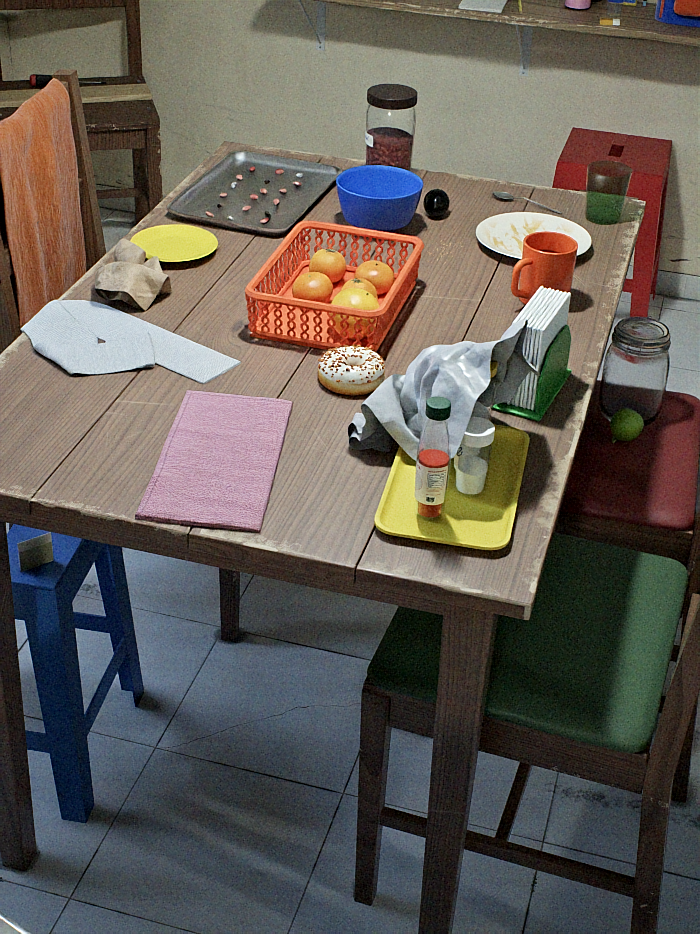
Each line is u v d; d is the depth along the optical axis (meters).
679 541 2.191
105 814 2.220
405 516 1.635
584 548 2.088
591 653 1.885
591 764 1.805
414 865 2.158
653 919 1.903
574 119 3.694
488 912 2.088
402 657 1.868
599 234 2.350
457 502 1.664
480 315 2.083
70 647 2.065
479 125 3.776
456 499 1.669
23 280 2.372
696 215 3.737
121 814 2.221
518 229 2.334
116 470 1.699
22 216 2.325
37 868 2.125
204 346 1.963
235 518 1.613
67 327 1.991
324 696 2.467
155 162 3.633
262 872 2.135
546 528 1.632
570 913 2.093
